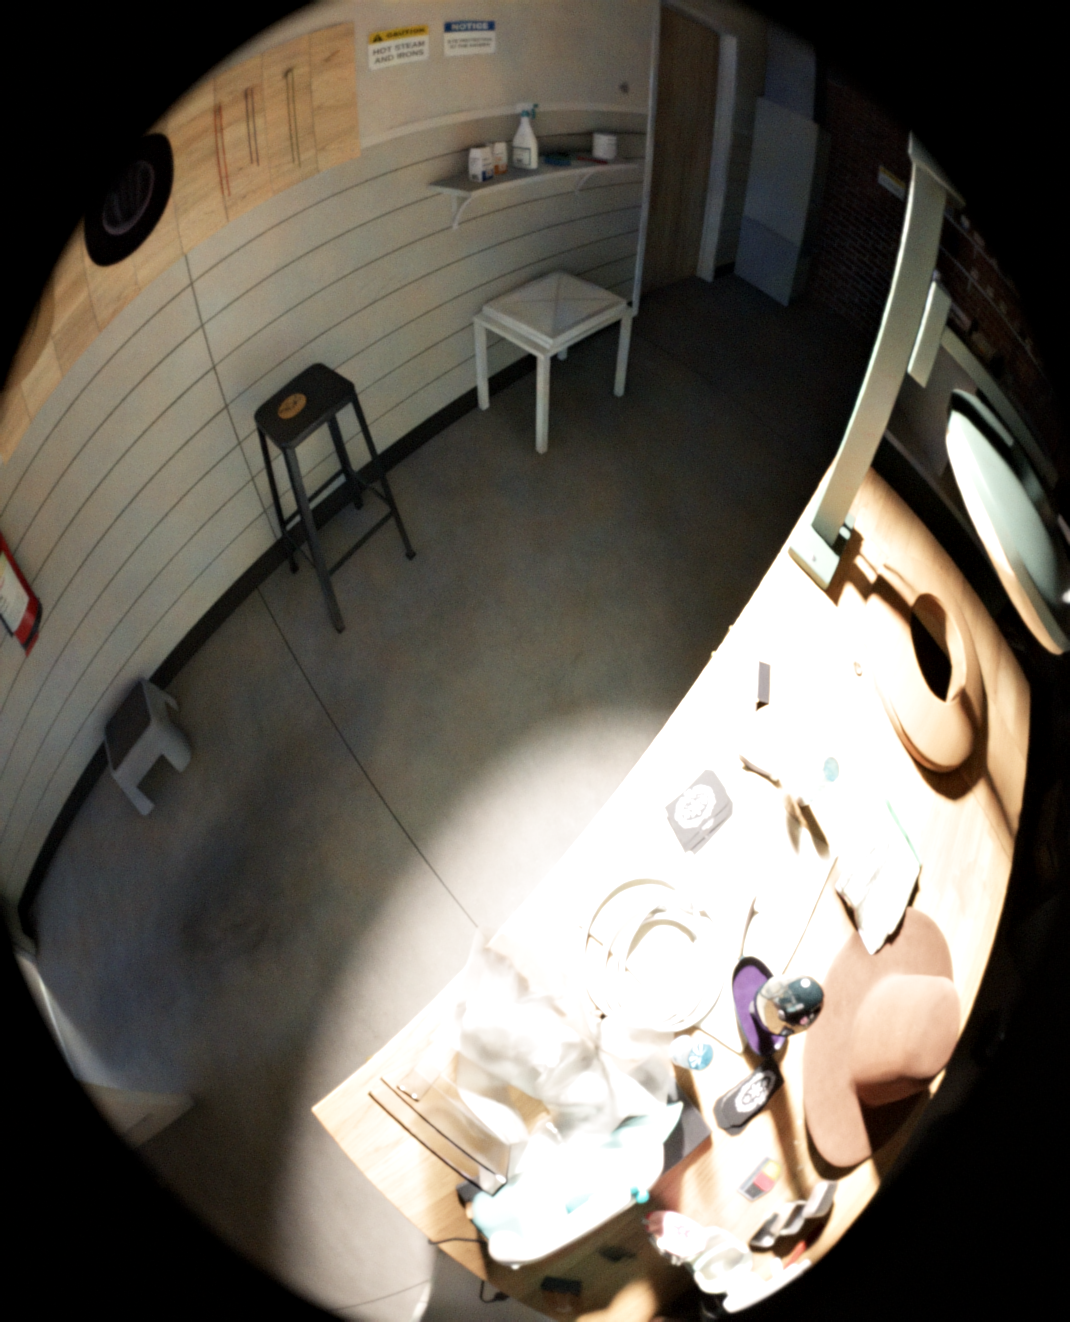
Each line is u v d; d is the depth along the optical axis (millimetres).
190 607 1546
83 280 524
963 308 1881
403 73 896
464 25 834
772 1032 437
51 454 730
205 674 1623
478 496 1976
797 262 2728
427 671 1640
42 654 950
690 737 680
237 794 1432
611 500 1973
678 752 671
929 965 477
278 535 1756
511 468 2047
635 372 2395
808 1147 389
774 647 744
